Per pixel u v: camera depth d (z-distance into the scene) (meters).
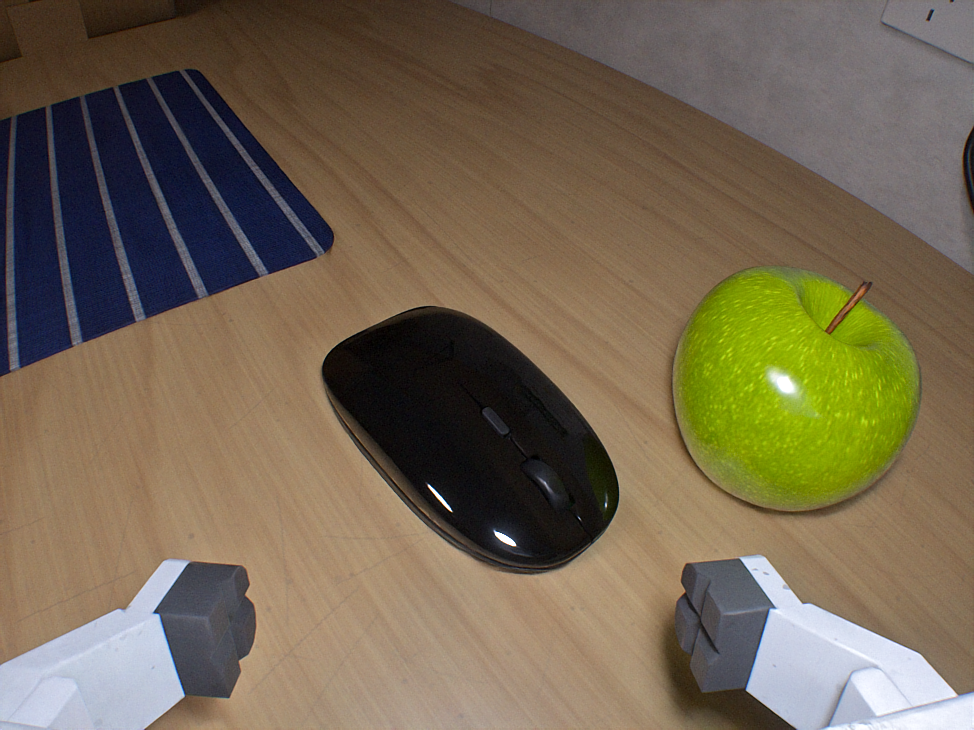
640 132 0.379
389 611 0.148
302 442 0.183
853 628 0.074
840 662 0.071
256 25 0.506
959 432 0.209
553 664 0.141
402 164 0.316
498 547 0.147
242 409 0.190
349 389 0.176
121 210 0.265
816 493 0.143
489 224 0.280
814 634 0.074
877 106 0.321
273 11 0.546
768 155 0.380
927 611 0.153
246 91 0.382
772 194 0.337
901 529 0.175
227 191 0.282
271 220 0.265
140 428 0.180
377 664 0.137
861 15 0.302
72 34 0.468
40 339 0.200
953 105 0.280
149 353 0.203
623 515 0.174
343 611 0.146
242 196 0.279
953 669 0.139
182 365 0.201
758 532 0.172
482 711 0.131
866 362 0.134
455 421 0.165
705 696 0.136
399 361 0.181
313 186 0.293
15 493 0.156
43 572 0.140
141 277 0.230
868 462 0.134
